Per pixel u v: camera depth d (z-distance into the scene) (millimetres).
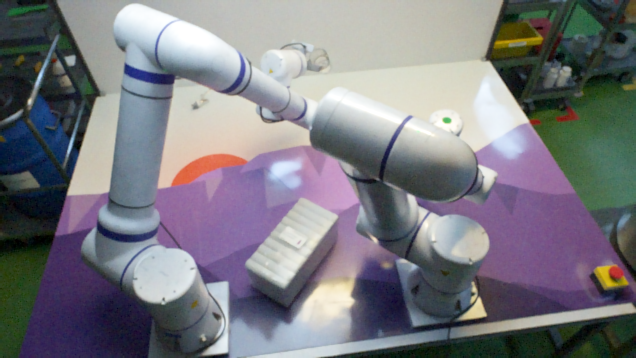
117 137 1079
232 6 1834
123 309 1376
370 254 1494
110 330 1333
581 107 3101
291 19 1913
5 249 2394
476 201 1198
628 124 2983
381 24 1990
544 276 1434
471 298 1368
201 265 1474
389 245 1243
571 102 3137
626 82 3279
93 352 1290
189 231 1563
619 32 3204
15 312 2159
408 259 1247
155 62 984
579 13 3924
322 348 1294
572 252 1491
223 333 1305
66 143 2223
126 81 1022
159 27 955
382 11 1943
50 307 1383
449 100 2013
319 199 1650
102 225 1142
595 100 3149
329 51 2060
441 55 2163
